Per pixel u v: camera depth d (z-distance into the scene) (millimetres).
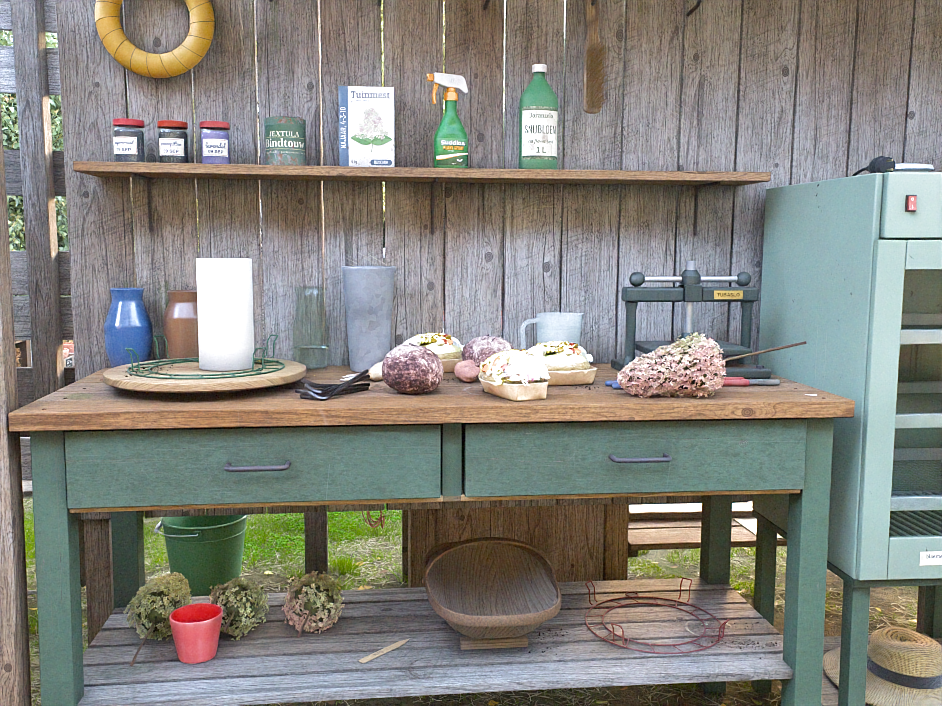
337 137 2230
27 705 1764
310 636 2082
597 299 2350
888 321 1852
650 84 2301
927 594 2496
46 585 1724
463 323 2319
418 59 2230
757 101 2336
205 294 1873
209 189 2211
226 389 1754
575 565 2703
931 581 1950
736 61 2318
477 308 2318
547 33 2258
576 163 2303
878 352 1857
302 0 2185
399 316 2298
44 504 1706
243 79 2191
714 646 2034
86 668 1921
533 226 2310
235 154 2208
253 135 2208
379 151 2152
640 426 1801
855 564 1927
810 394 1885
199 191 2209
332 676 1882
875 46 2354
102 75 2155
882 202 1840
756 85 2331
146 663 1941
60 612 1733
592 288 2345
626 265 2348
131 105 2170
